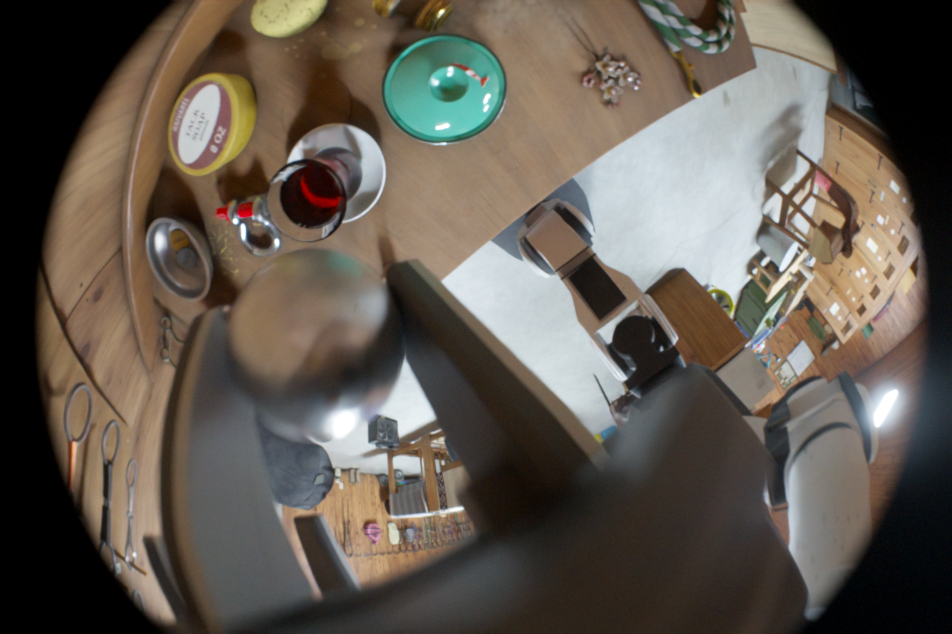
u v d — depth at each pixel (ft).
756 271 6.924
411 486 9.615
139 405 0.575
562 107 0.622
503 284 4.988
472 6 0.333
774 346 11.472
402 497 9.033
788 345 10.444
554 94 0.586
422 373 0.182
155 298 0.605
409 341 0.187
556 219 1.913
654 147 3.189
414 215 0.833
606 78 0.530
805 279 4.914
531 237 2.060
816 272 6.007
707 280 6.445
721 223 4.692
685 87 0.513
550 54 0.476
